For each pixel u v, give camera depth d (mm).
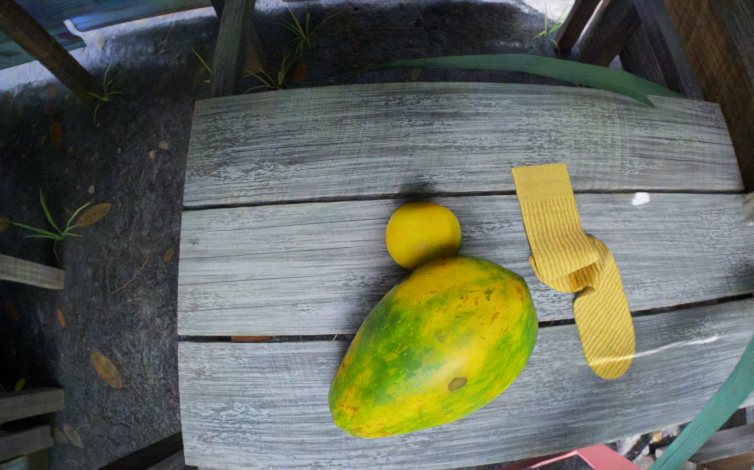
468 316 300
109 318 782
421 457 398
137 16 884
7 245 820
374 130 478
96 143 876
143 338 774
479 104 486
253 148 474
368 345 335
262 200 463
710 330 421
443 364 295
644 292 433
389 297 341
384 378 314
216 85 521
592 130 479
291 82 900
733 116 497
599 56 798
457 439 402
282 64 872
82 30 887
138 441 724
